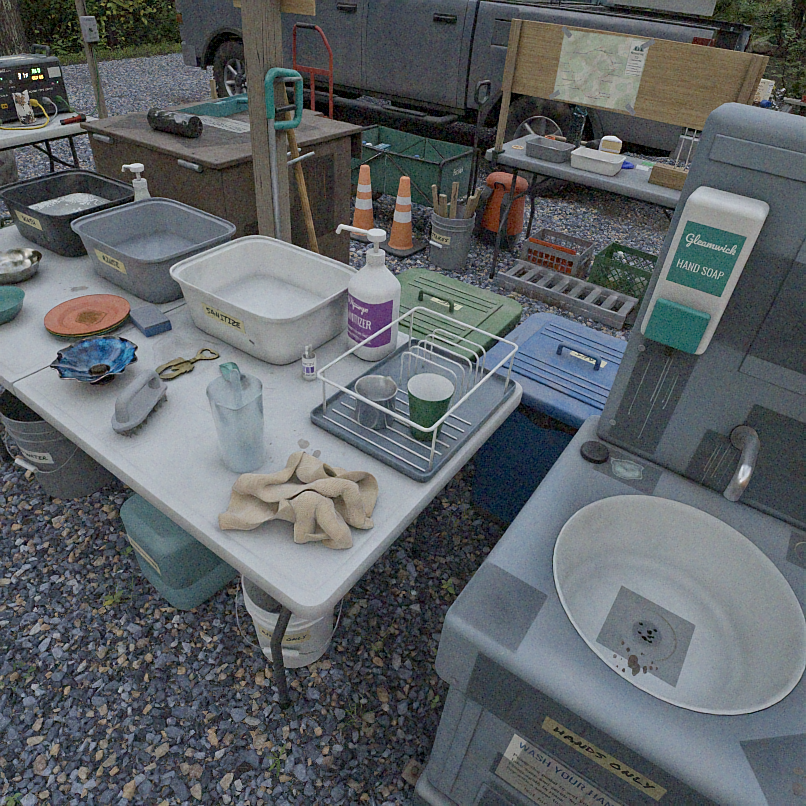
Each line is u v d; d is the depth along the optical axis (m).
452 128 6.619
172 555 1.460
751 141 0.651
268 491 0.998
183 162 1.729
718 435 0.853
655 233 4.288
